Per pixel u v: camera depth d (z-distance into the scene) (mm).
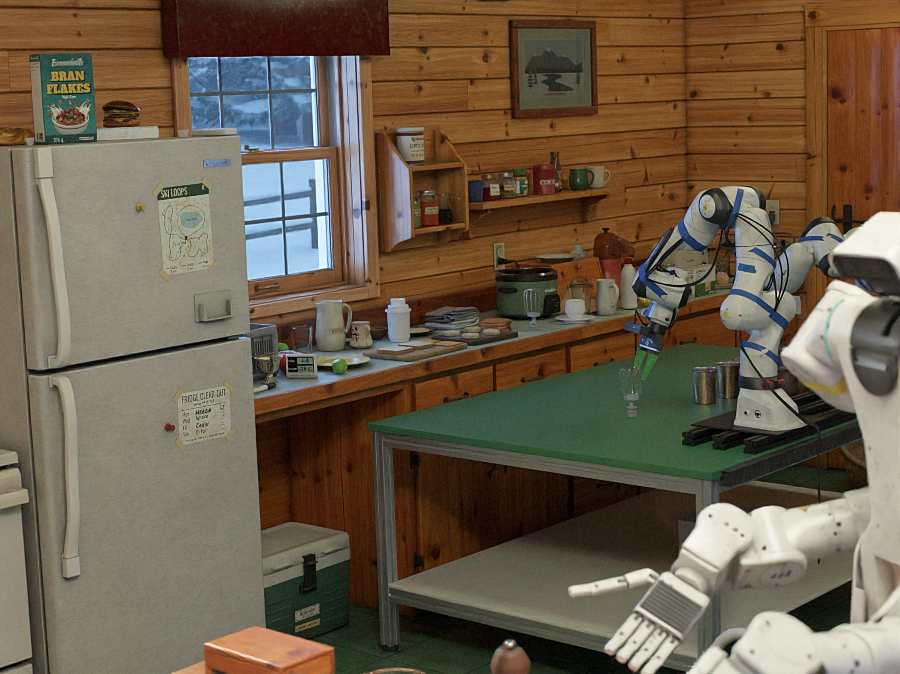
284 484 6152
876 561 2248
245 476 4938
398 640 5511
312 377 5498
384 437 5390
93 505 4511
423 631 5697
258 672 2400
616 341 6673
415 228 6429
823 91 7603
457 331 6197
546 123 7250
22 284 4347
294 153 6232
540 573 5511
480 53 6872
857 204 7571
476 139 6890
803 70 7676
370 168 6380
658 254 5168
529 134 7163
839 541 2416
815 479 7651
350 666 5375
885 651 1816
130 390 4582
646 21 7790
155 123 5585
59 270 4308
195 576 4813
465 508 6004
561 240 7394
